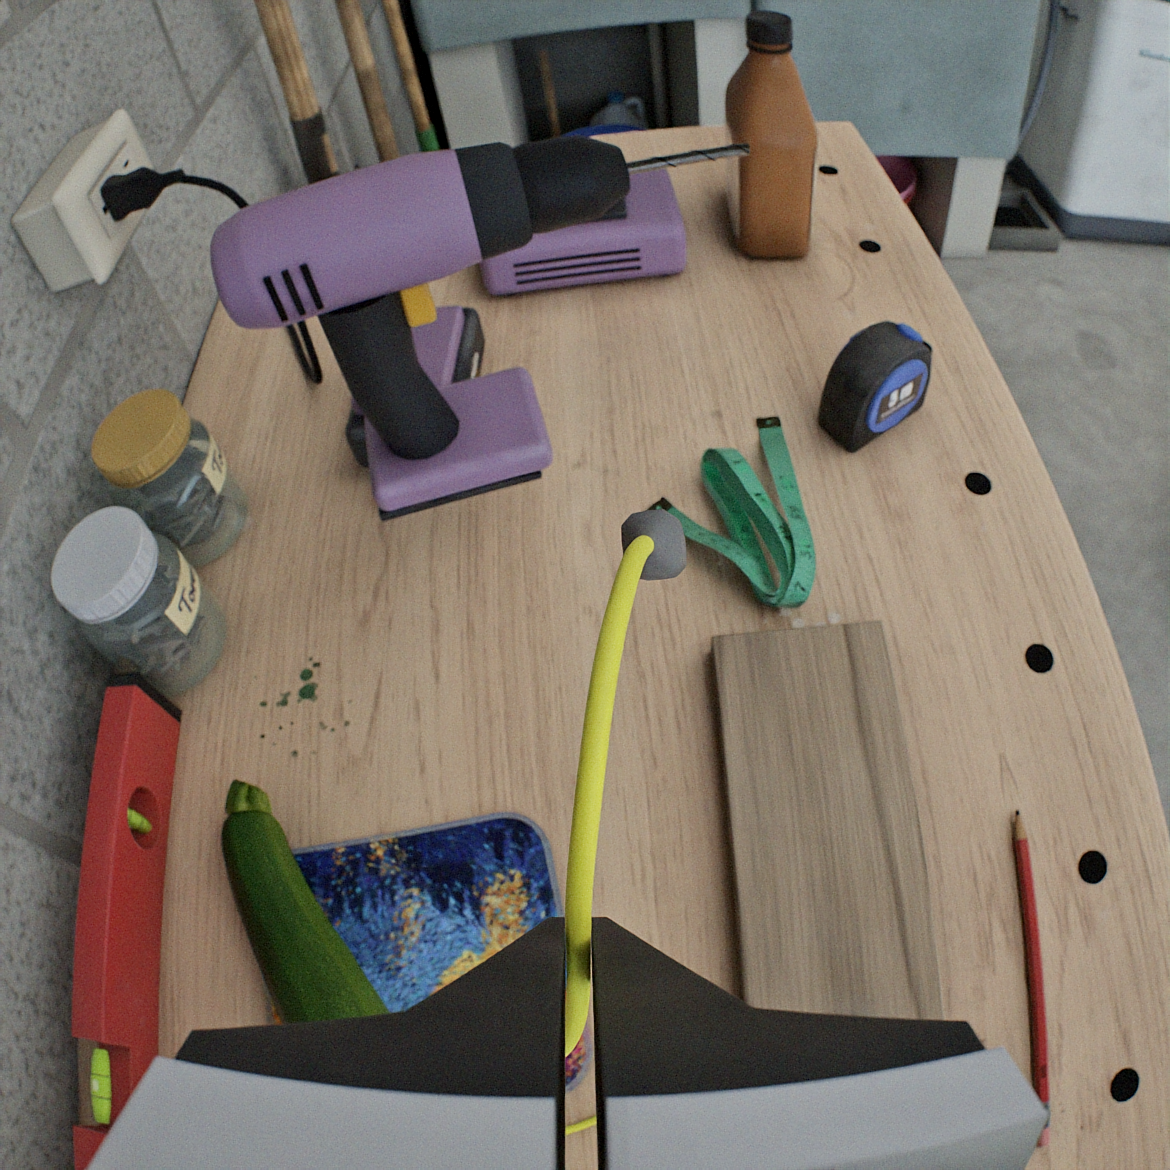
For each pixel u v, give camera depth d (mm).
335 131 1046
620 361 564
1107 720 391
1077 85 1560
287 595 494
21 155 382
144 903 378
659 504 496
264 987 368
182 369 614
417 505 445
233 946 383
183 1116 55
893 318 563
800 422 519
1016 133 1522
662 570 163
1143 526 1436
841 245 612
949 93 1451
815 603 451
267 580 502
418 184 309
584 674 445
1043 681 409
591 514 499
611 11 1324
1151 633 1316
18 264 394
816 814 373
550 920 122
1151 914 331
